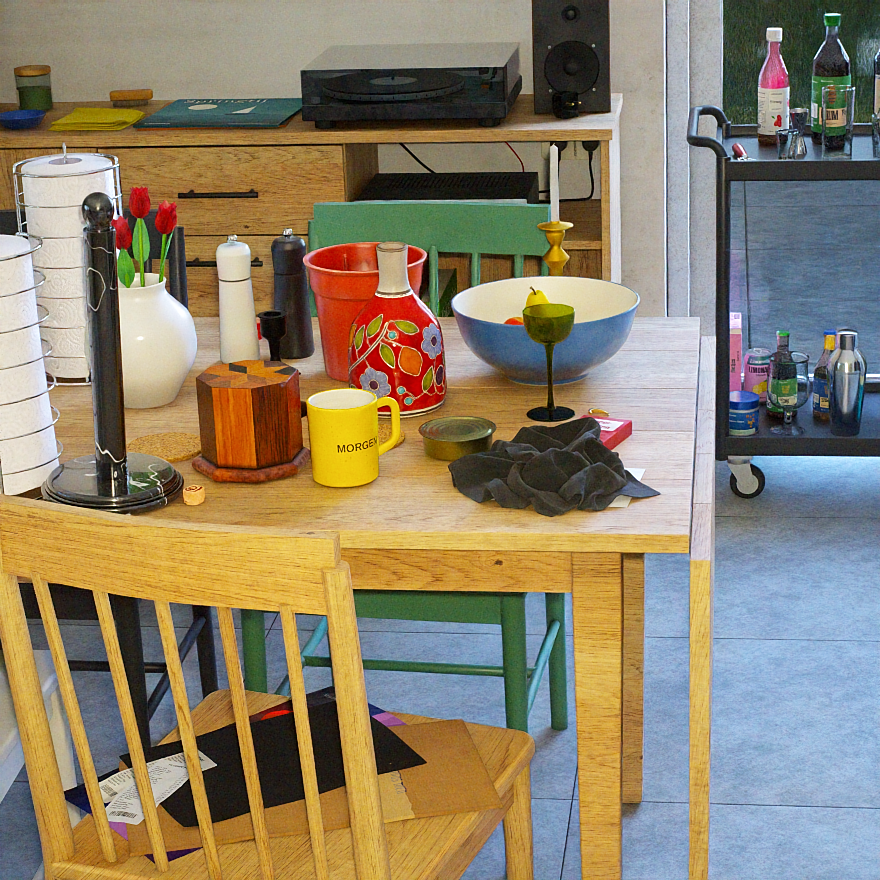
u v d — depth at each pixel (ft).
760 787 10.501
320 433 7.733
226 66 15.333
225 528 6.286
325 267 9.202
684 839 10.043
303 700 6.452
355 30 15.120
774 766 10.705
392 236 10.539
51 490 7.678
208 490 7.823
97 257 7.435
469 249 10.482
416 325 8.483
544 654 10.506
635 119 15.066
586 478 7.532
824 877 9.662
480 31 15.003
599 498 7.567
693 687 7.408
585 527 7.320
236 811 7.398
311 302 10.650
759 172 13.518
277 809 7.416
